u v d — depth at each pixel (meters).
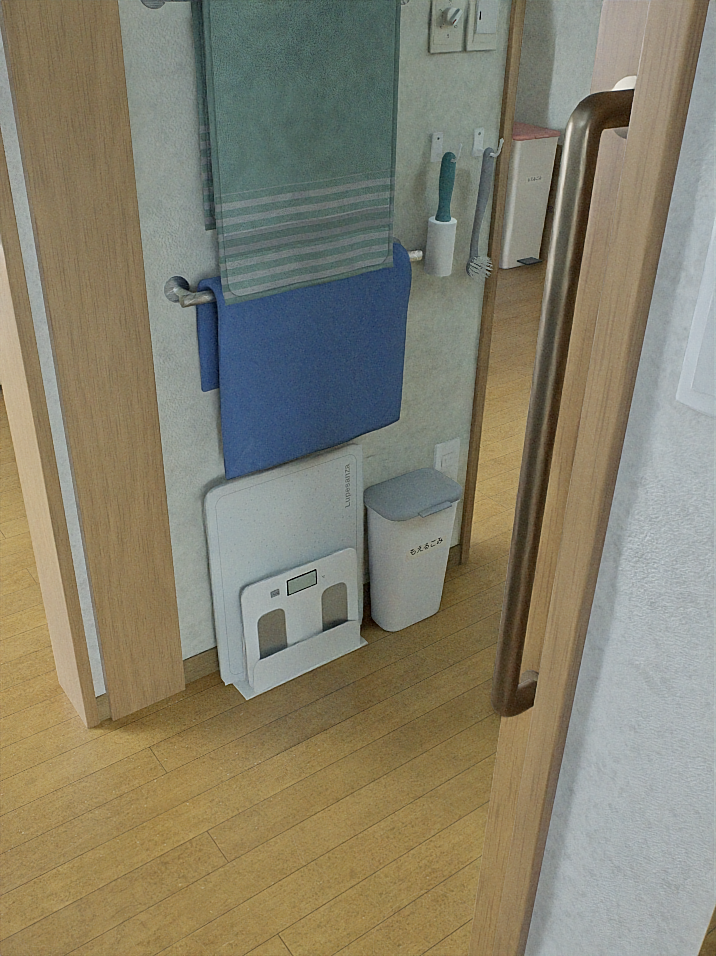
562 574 0.585
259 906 1.421
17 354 1.362
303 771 1.655
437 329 1.844
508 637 0.668
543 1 4.076
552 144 4.084
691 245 0.456
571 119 0.493
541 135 4.011
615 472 0.536
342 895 1.440
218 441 1.638
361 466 1.809
